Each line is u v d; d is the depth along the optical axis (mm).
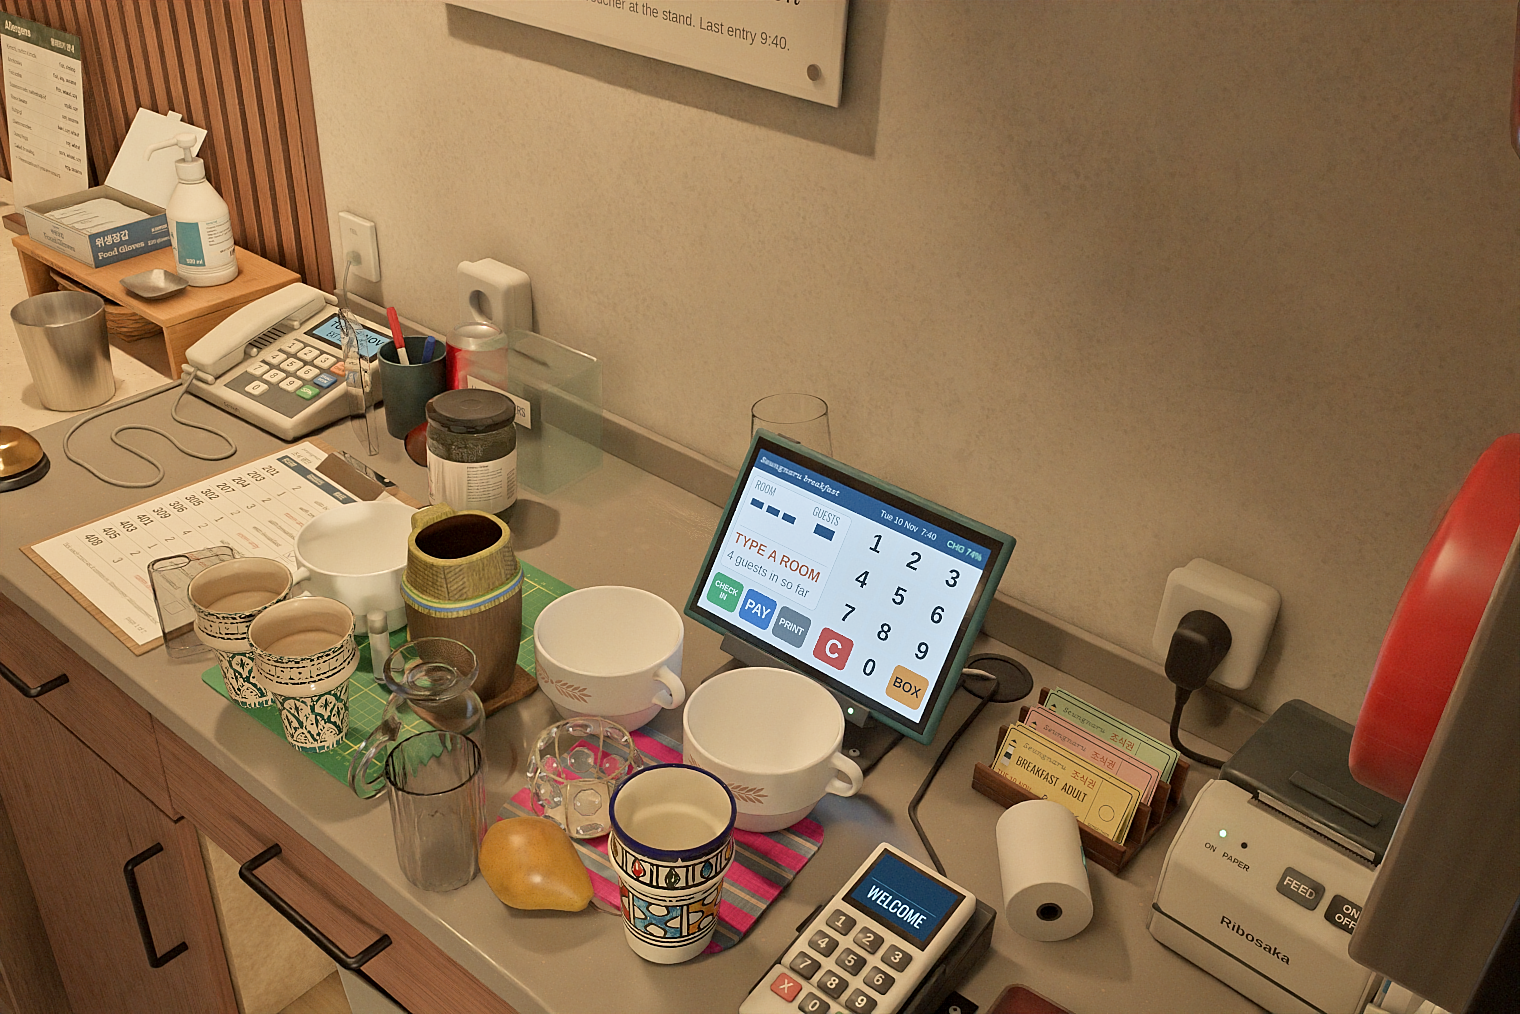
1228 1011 915
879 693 1082
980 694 1181
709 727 1056
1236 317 1000
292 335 1604
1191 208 990
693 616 1181
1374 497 987
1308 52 898
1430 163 878
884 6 1086
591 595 1143
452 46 1430
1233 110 944
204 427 1502
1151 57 966
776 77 1159
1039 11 1005
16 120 2018
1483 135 852
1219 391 1032
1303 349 978
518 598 1098
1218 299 1004
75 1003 1798
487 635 1081
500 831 944
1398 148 886
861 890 914
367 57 1527
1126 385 1080
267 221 1793
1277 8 900
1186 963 948
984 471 1202
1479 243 878
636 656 1161
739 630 1155
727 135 1240
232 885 1324
